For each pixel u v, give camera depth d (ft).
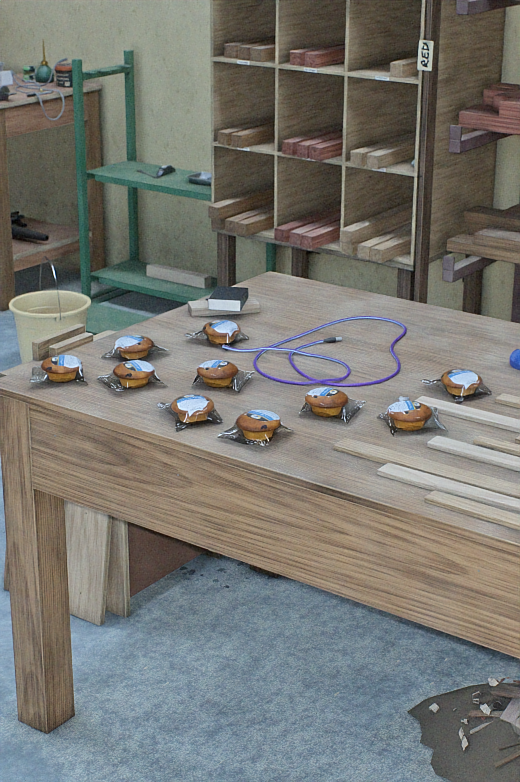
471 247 15.605
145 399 9.152
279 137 16.096
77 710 10.493
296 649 11.286
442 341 10.213
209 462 8.479
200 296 18.560
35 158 20.990
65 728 10.282
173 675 10.932
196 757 9.965
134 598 12.028
